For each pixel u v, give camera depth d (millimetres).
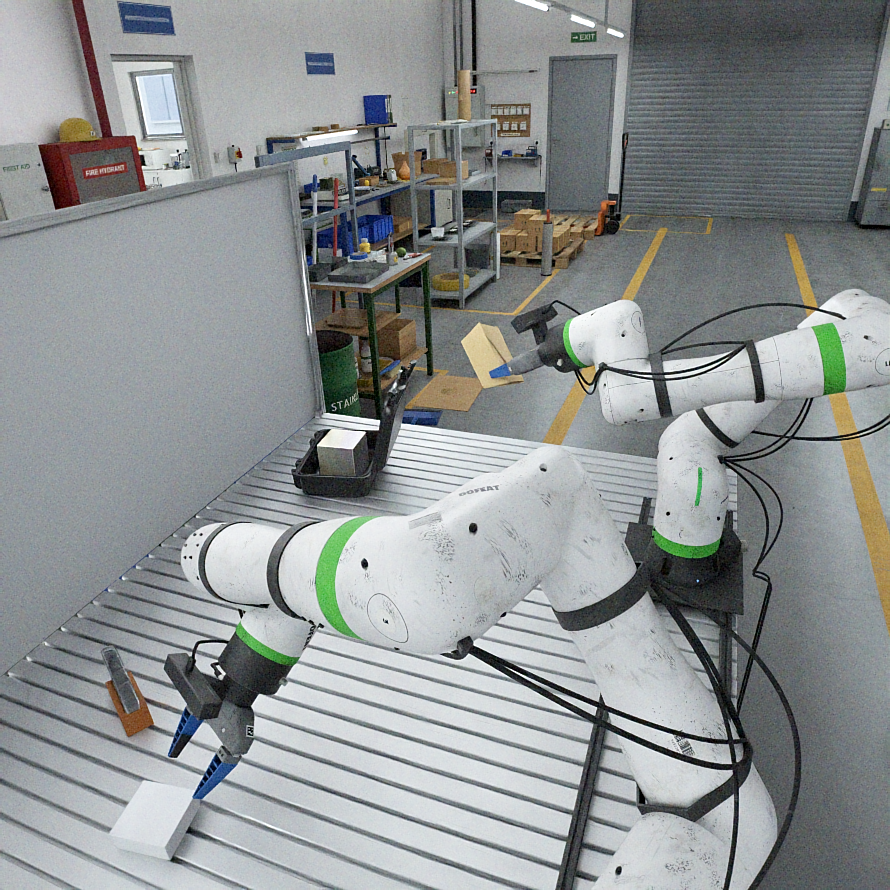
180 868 924
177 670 937
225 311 1719
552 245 7273
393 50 8605
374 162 8590
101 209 1296
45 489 1290
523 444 1992
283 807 1003
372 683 1221
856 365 1107
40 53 4259
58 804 1015
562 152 10083
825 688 2181
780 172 9109
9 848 952
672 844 657
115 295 1384
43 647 1314
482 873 914
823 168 8898
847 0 8025
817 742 2003
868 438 3667
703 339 5135
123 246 1384
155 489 1573
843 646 2339
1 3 3969
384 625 582
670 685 695
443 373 4700
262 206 1798
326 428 2131
